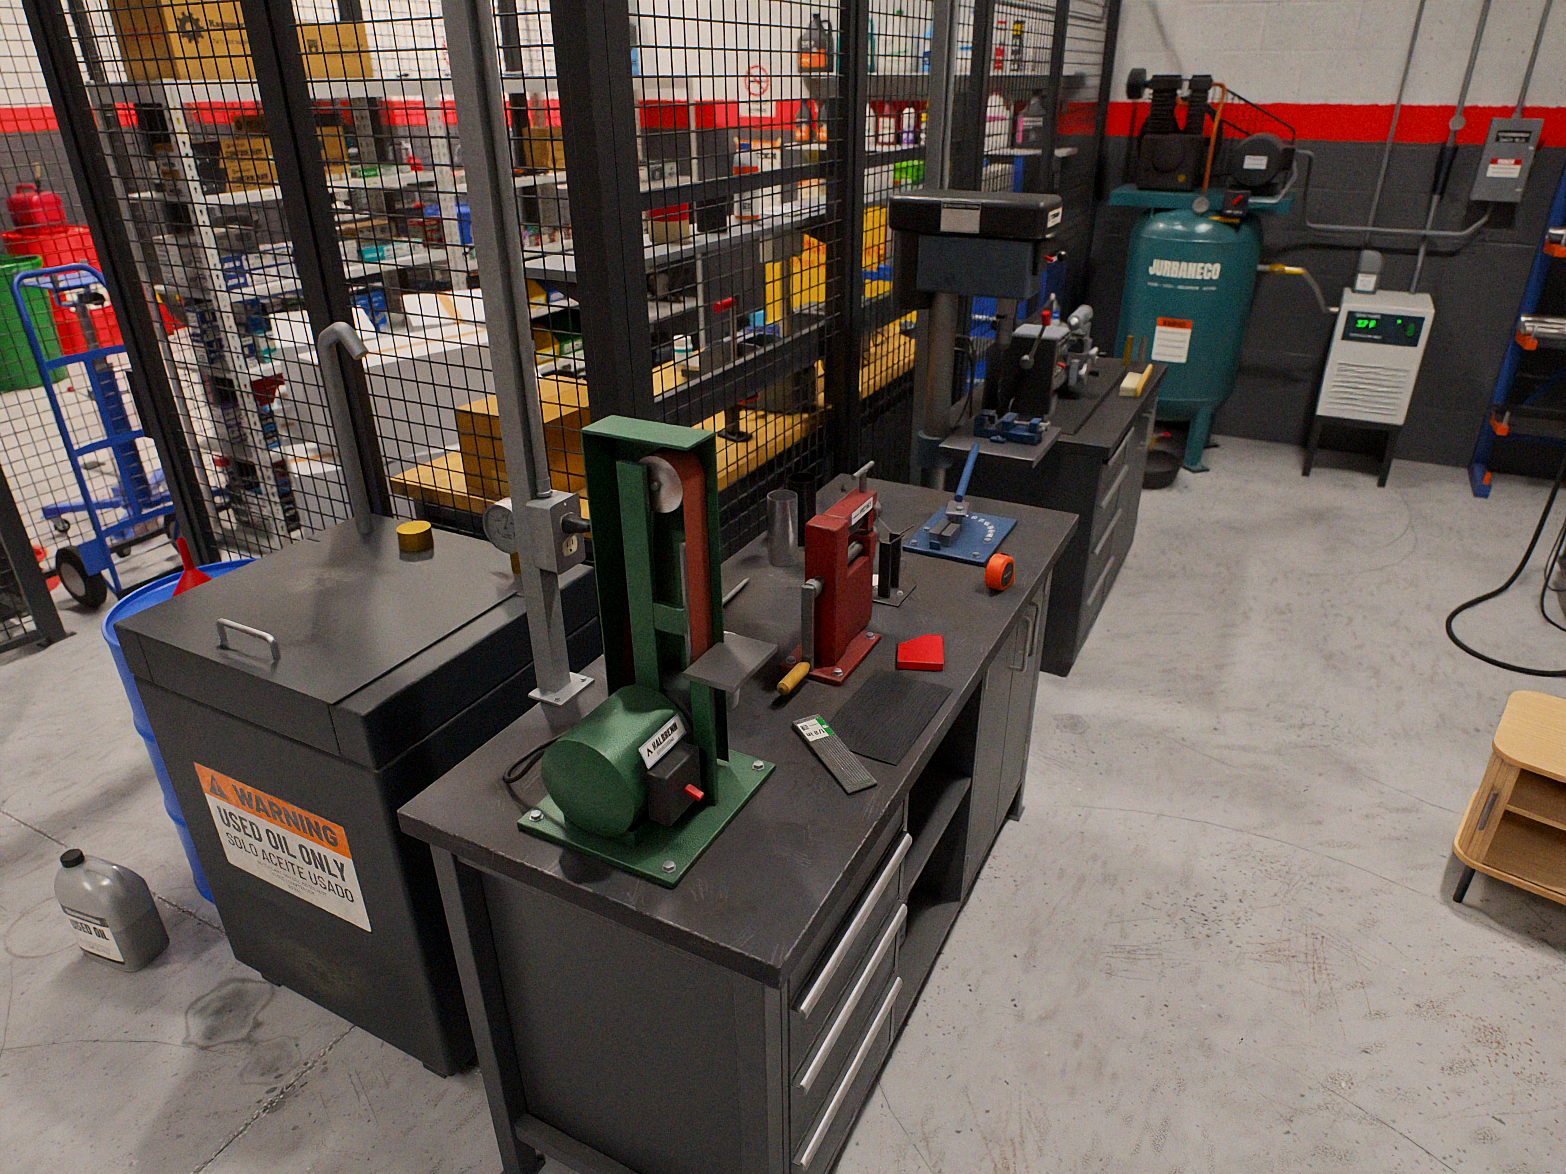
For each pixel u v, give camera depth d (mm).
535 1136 1730
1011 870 2544
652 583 1304
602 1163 1685
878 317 3267
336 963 1983
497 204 1333
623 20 1735
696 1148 1567
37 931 2375
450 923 1540
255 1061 2057
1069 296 5669
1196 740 3034
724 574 2086
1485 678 3330
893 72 5419
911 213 2516
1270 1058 2047
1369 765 2916
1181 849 2607
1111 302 5577
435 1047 1932
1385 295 4786
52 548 4349
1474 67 4441
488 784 1470
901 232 2587
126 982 2239
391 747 1632
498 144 1293
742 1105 1373
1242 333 4887
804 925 1222
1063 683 3325
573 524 1508
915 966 2085
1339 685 3300
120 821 2731
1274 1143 1883
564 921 1473
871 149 5595
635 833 1319
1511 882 2293
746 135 6162
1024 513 2365
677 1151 1598
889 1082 2008
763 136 6114
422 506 2574
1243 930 2357
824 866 1313
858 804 1424
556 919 1480
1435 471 5073
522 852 1340
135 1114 1949
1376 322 4595
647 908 1248
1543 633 3595
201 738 1852
